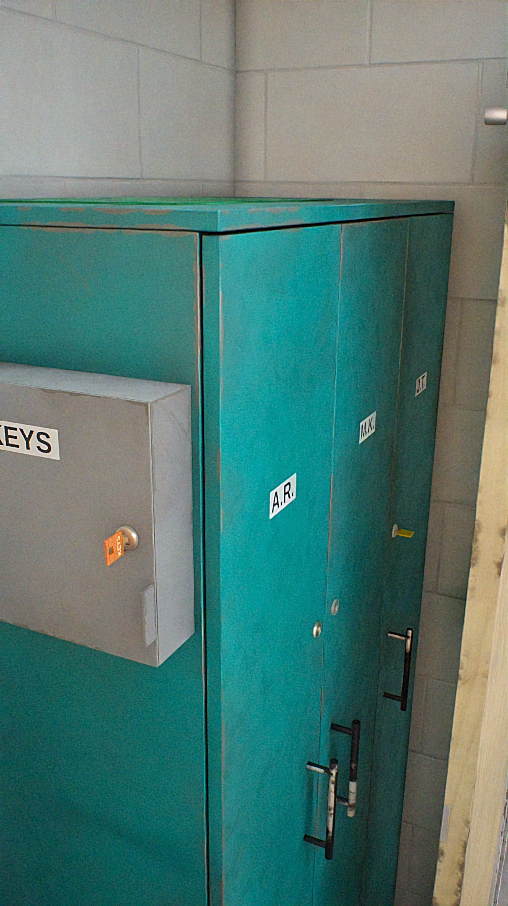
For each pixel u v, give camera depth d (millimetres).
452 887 1112
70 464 710
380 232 1052
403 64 1412
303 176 1549
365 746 1403
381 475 1232
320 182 1538
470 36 1353
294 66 1496
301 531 944
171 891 921
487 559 954
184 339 704
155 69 1308
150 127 1320
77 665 880
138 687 849
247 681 860
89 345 750
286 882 1098
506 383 886
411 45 1398
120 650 748
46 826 988
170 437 695
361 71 1447
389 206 1071
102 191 1231
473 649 995
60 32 1094
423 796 1836
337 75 1467
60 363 771
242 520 787
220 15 1466
